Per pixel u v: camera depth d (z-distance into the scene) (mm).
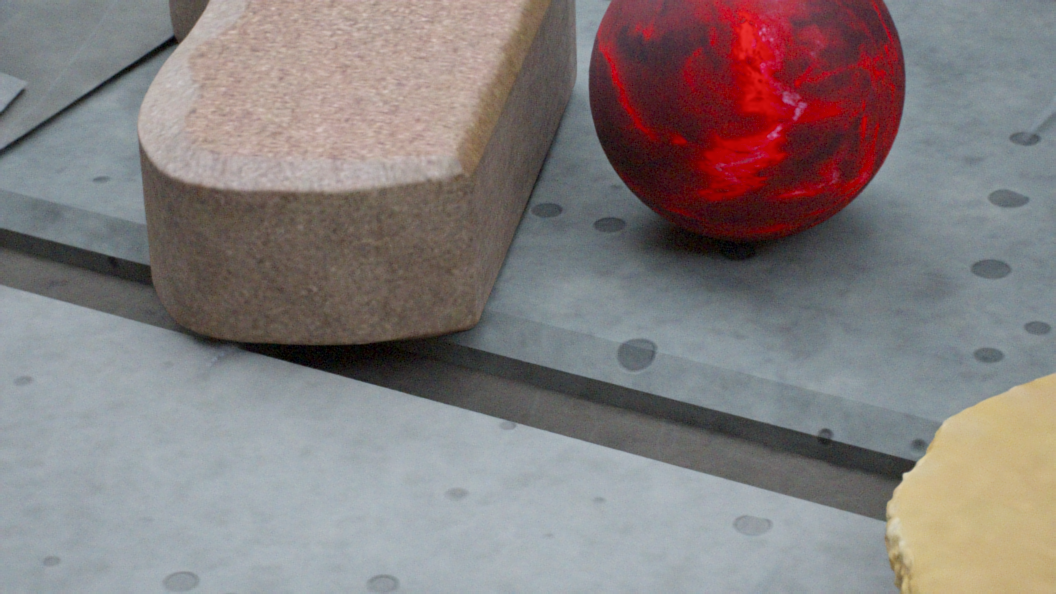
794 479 311
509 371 330
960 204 351
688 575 286
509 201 339
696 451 316
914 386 316
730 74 322
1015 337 324
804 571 286
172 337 329
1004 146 364
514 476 302
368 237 317
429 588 286
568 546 291
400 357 335
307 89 332
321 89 332
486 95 331
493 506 298
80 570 290
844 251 342
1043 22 395
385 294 321
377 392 318
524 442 308
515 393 328
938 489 270
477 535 293
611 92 331
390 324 323
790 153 324
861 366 320
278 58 340
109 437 311
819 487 309
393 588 286
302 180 315
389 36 344
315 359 335
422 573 288
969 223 347
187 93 333
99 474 305
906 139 366
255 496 301
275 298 321
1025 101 375
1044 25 395
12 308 336
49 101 380
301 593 286
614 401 325
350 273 319
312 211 315
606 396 325
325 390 318
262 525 296
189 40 348
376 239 318
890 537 265
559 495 299
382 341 324
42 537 295
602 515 296
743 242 345
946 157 362
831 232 346
